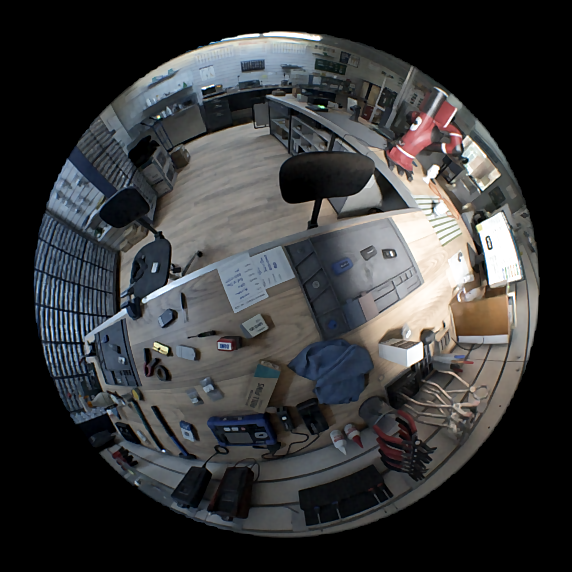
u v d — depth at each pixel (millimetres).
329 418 320
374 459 160
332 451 254
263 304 391
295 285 403
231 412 319
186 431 271
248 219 1374
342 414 322
